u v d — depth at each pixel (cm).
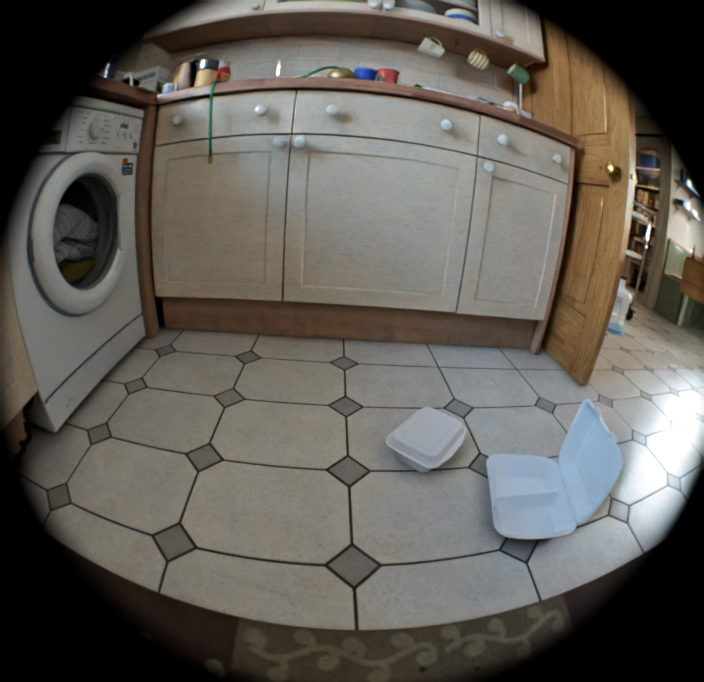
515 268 110.4
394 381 100.5
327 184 96.8
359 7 84.5
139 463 57.3
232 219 99.3
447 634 32.2
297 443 72.4
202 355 103.3
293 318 119.5
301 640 30.9
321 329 121.8
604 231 88.0
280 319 119.4
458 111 86.6
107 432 62.6
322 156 92.9
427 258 108.2
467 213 101.6
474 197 99.0
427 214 102.1
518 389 100.3
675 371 120.5
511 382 104.3
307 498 58.3
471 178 96.6
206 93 77.5
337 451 71.4
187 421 73.2
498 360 118.7
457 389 98.6
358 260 107.6
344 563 45.7
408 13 86.1
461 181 97.0
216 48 109.2
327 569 44.3
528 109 123.8
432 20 87.6
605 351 136.6
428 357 116.6
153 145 85.9
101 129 54.5
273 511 54.2
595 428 54.0
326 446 72.5
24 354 43.1
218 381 91.0
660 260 237.8
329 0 85.8
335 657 28.7
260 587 39.1
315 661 27.7
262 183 95.2
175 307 114.8
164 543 41.9
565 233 104.6
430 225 103.6
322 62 119.8
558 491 56.3
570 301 112.6
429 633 32.7
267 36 109.3
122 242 78.9
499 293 114.1
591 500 47.4
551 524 51.1
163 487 53.5
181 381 88.2
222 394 85.6
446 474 66.5
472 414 87.2
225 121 84.5
